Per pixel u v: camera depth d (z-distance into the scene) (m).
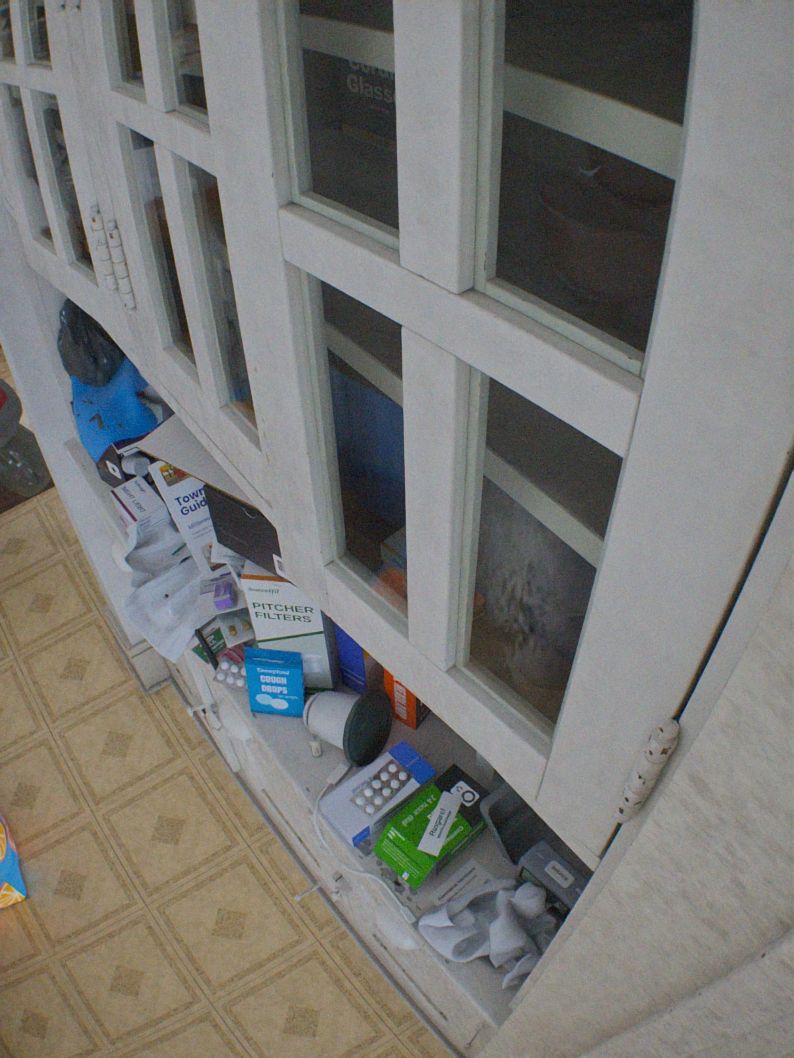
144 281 0.673
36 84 0.666
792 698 0.210
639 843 0.326
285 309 0.398
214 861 1.882
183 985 1.650
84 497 1.724
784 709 0.215
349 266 0.337
